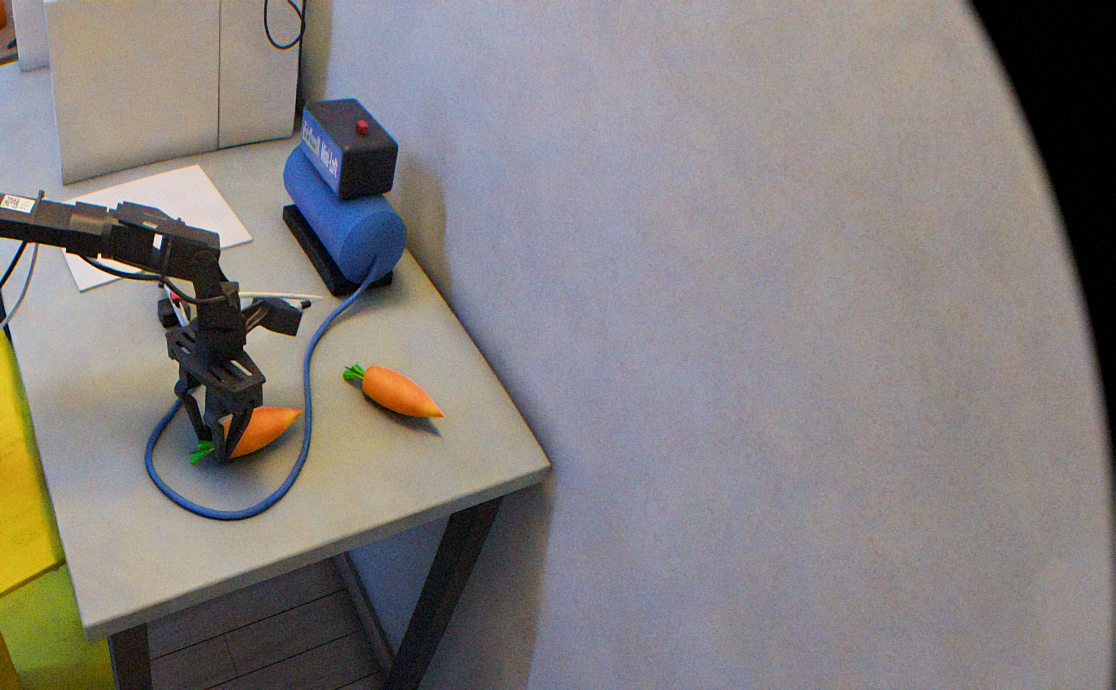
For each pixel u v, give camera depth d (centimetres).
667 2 47.9
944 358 32.2
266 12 100.7
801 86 37.6
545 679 105.0
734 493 61.3
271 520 85.9
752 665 63.0
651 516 75.2
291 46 106.1
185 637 168.6
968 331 28.8
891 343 37.6
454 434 92.0
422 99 93.8
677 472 69.2
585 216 71.7
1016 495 27.0
